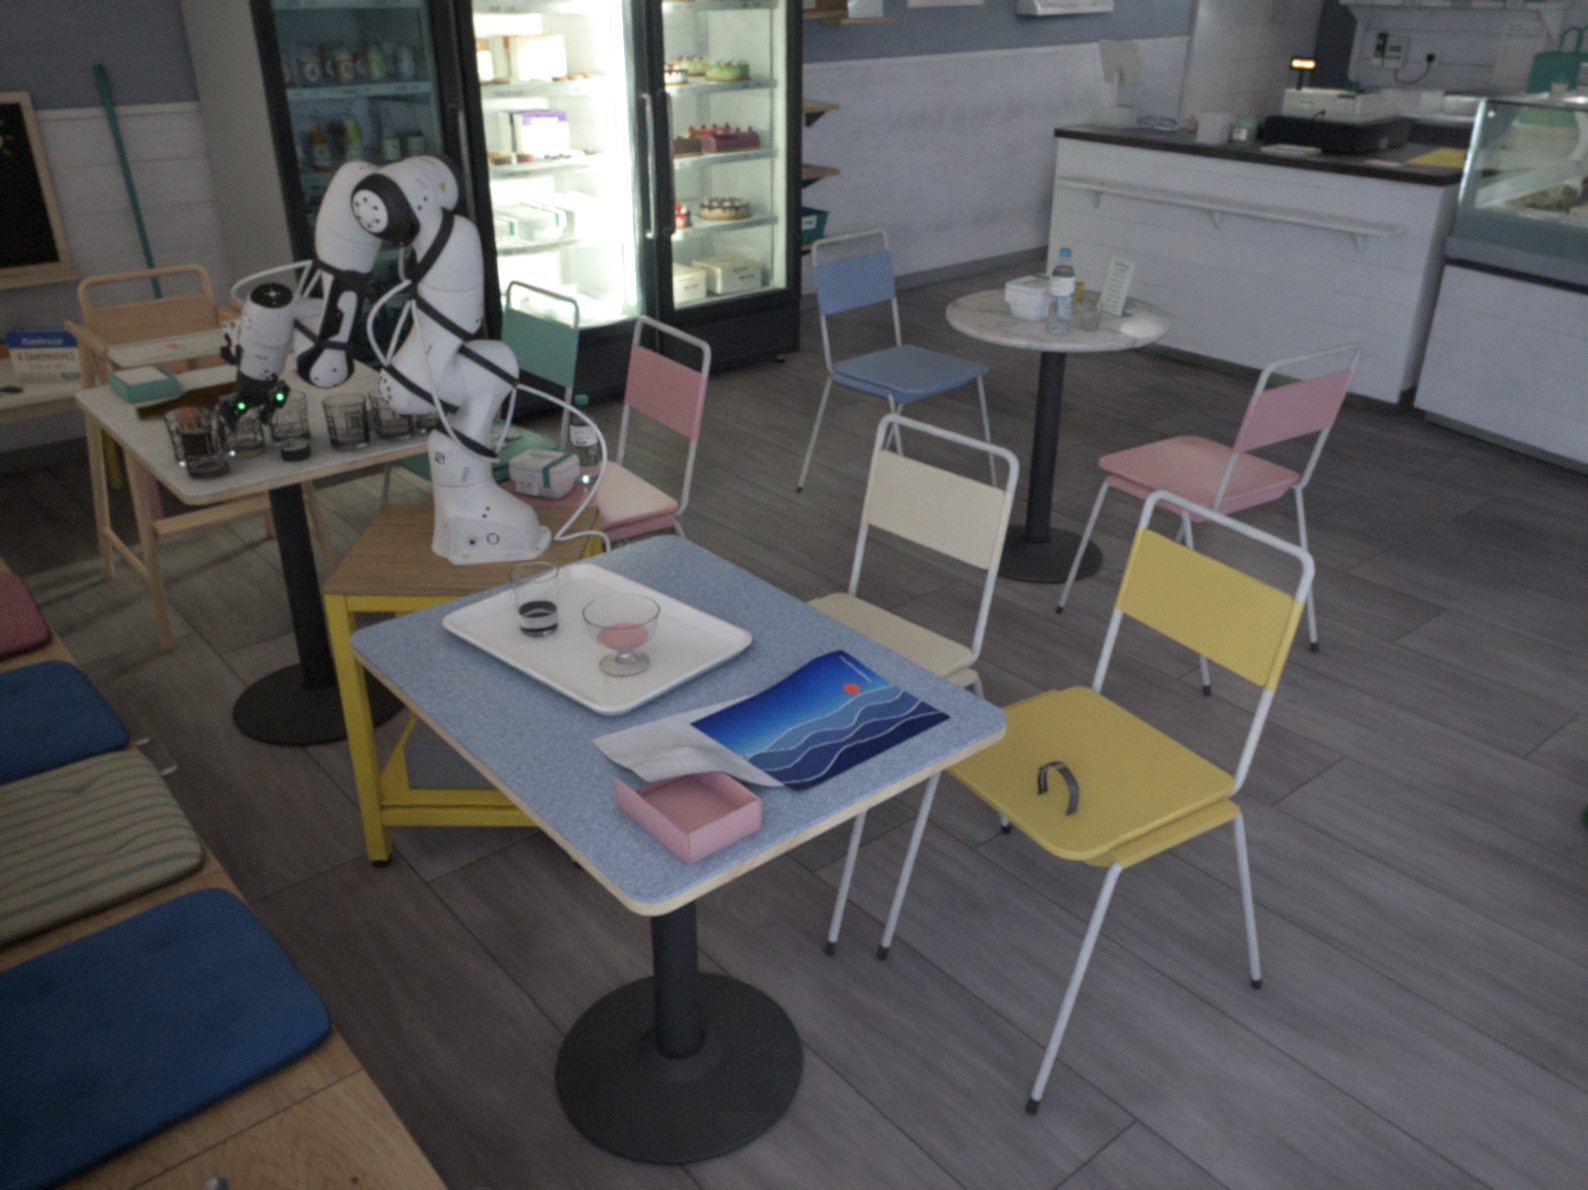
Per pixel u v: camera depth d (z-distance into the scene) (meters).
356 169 2.214
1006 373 5.673
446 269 2.202
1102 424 5.076
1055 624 3.584
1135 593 2.291
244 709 3.142
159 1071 1.529
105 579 3.794
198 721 3.125
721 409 5.223
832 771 1.634
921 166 6.820
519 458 3.168
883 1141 2.040
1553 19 6.322
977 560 2.480
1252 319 5.458
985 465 4.674
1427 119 6.398
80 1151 1.446
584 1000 2.307
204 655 3.412
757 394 5.398
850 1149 2.027
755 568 3.897
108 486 4.456
